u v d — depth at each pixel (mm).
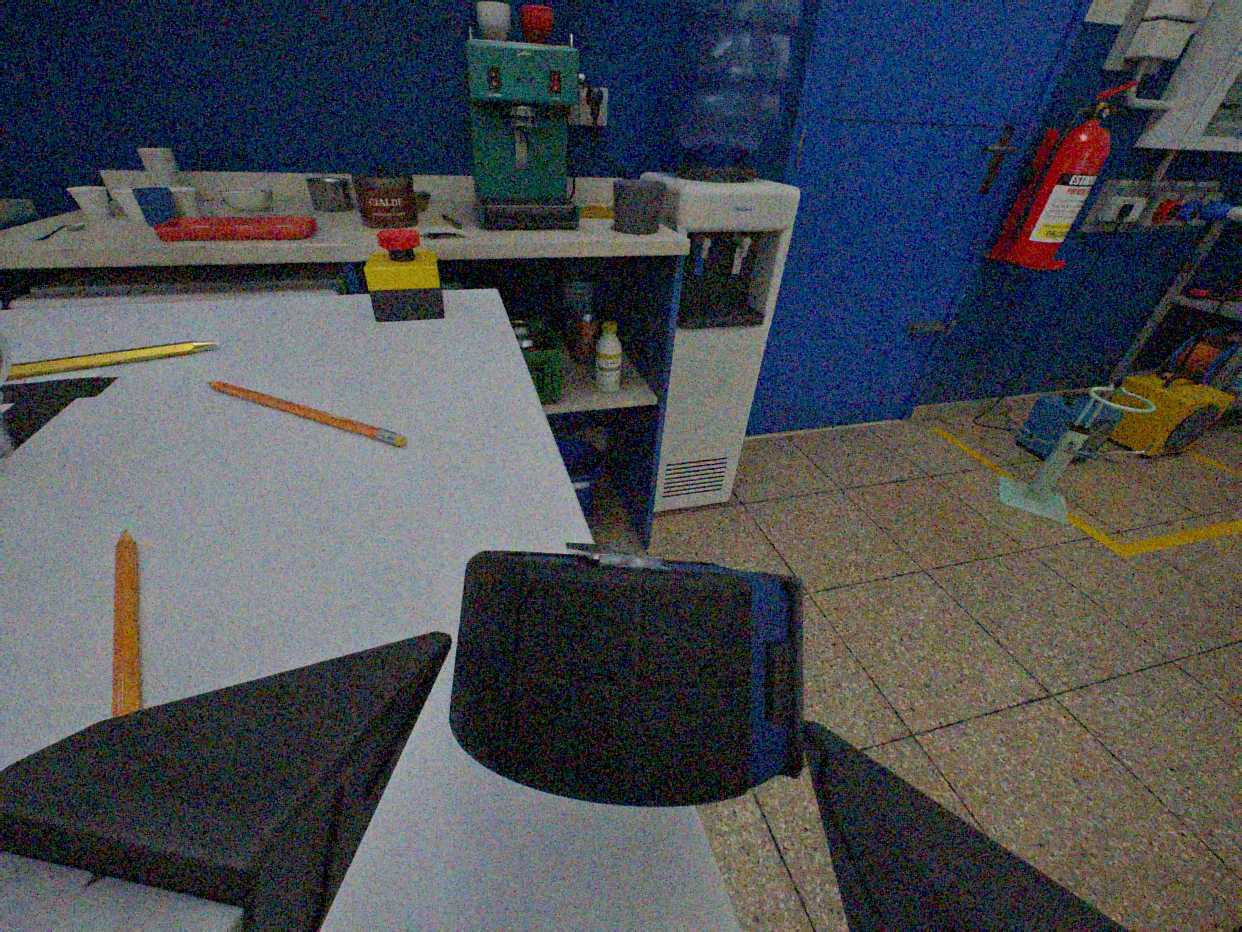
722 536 1587
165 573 230
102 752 50
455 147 1268
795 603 90
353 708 68
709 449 1546
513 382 406
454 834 151
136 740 53
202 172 1146
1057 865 903
